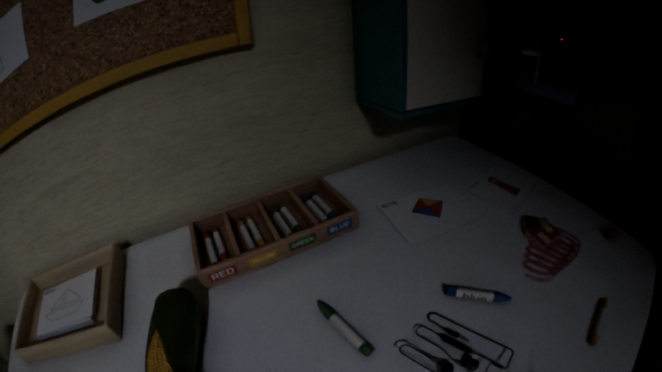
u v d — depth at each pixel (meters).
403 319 0.277
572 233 0.347
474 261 0.335
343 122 0.524
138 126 0.331
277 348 0.253
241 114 0.416
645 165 1.220
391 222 0.414
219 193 0.459
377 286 0.319
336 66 0.458
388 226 0.409
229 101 0.395
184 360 0.197
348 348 0.252
